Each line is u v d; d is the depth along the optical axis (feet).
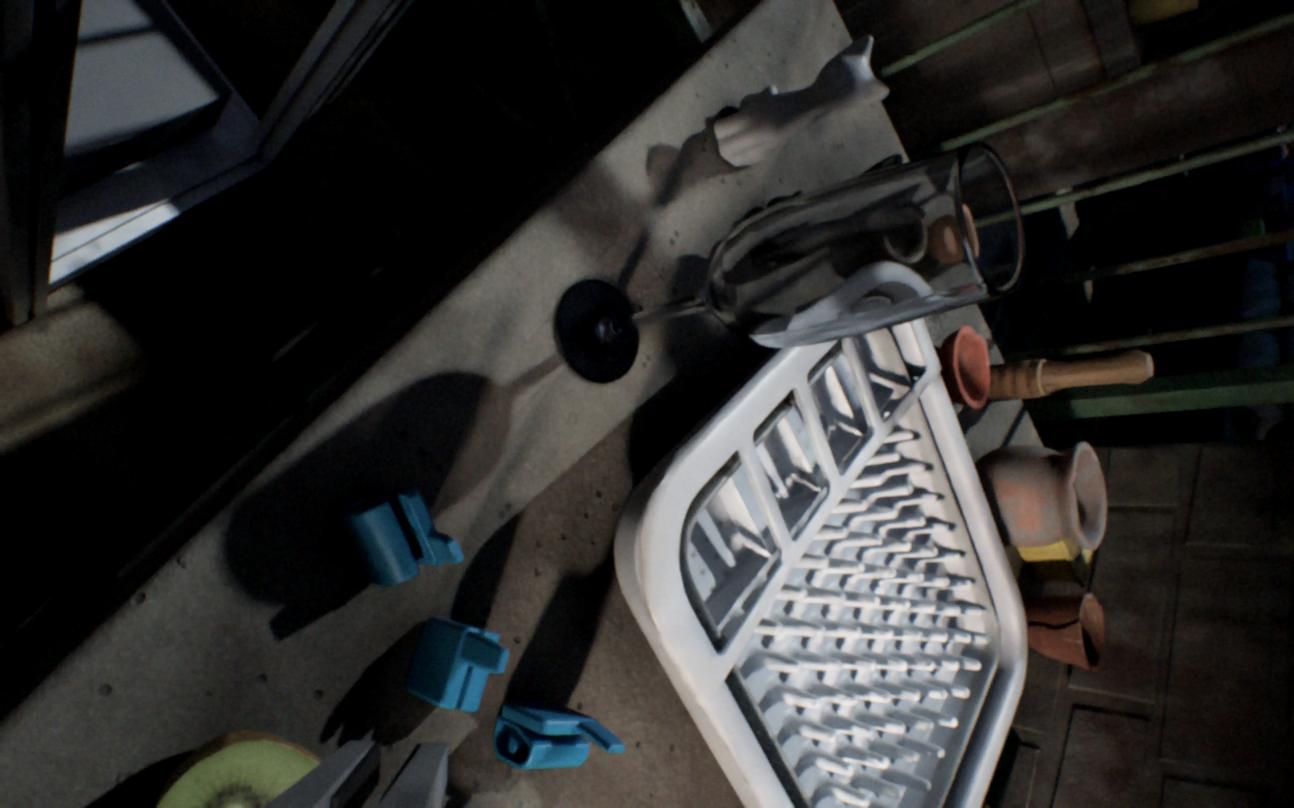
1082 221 12.645
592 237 1.298
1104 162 5.812
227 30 3.461
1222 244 2.288
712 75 1.577
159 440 3.120
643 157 1.406
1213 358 8.712
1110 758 2.136
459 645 0.921
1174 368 13.068
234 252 3.394
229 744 0.740
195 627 0.830
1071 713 2.300
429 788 0.536
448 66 3.412
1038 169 6.121
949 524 1.750
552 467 1.192
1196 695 2.128
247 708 0.858
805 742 1.363
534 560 1.151
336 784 0.540
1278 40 4.724
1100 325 10.580
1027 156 6.087
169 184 2.809
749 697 1.152
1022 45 5.609
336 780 0.544
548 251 1.229
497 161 3.769
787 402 1.300
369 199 3.871
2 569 2.731
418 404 1.044
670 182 1.452
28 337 2.850
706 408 1.460
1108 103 5.501
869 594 1.412
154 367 3.132
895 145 2.133
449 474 1.066
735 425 1.131
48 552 2.830
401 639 0.993
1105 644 2.387
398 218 3.974
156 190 2.777
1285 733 1.938
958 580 1.700
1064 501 1.952
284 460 0.919
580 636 1.197
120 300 3.070
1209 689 2.120
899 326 1.603
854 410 1.593
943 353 2.070
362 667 0.954
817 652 1.414
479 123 3.633
